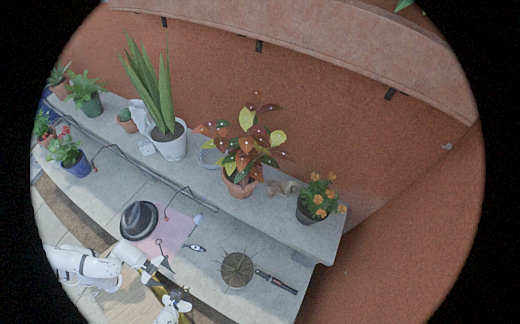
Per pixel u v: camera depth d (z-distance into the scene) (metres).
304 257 1.030
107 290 0.991
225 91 0.926
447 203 0.525
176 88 1.072
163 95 0.810
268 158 0.753
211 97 0.997
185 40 0.815
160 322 0.669
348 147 0.827
